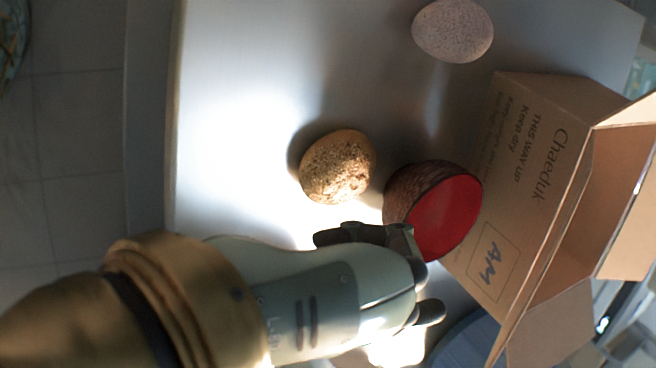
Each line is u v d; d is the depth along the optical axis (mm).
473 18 367
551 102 431
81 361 90
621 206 573
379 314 169
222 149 383
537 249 469
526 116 461
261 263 149
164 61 937
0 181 1063
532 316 553
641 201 556
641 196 552
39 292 99
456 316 755
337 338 161
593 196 615
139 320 109
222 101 361
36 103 1025
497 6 444
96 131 1154
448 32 368
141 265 118
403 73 432
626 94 1696
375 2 378
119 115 1167
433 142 501
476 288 558
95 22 1007
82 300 102
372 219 518
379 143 464
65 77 1036
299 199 452
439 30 368
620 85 659
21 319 88
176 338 110
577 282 608
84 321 98
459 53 380
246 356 118
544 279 606
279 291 148
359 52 398
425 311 220
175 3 323
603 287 1747
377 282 168
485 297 545
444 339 752
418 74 442
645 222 574
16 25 745
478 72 480
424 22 372
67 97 1064
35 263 1239
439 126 493
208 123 365
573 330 593
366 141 425
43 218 1188
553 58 532
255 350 125
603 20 549
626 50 619
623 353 2226
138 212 1091
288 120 400
